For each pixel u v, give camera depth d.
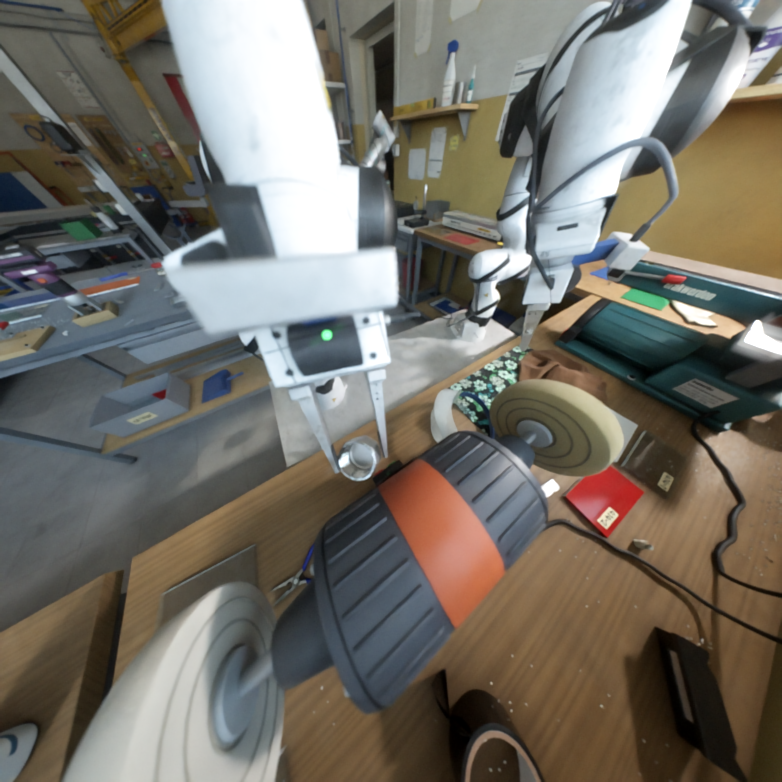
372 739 0.218
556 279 0.274
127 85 3.831
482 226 1.335
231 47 0.084
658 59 0.156
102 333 0.783
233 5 0.081
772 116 0.678
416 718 0.226
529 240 0.242
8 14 3.023
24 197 3.794
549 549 0.319
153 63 3.821
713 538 0.321
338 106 2.459
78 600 0.294
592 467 0.212
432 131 1.658
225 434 1.406
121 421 1.120
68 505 1.136
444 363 0.852
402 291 2.301
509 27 1.069
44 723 0.229
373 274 0.081
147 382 1.285
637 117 0.176
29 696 0.241
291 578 0.300
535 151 0.241
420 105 1.509
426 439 0.445
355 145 2.527
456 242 1.331
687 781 0.198
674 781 0.199
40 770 0.210
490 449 0.185
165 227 3.299
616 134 0.183
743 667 0.241
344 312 0.087
